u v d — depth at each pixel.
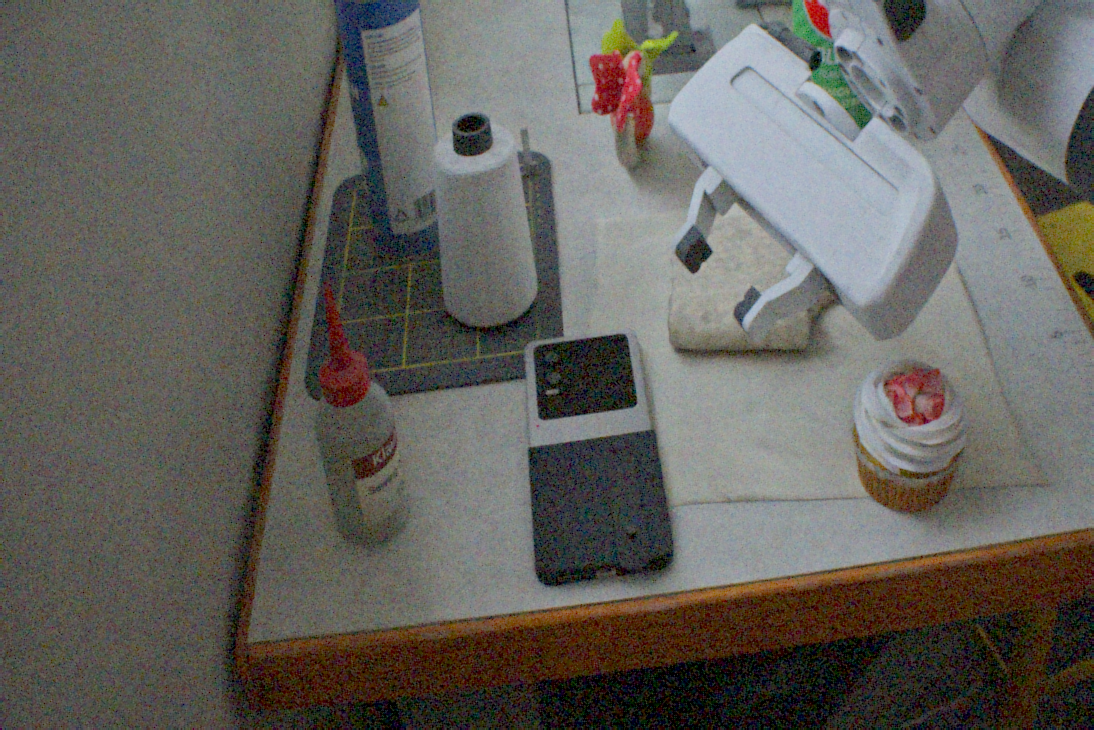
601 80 0.862
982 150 0.899
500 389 0.762
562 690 1.570
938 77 0.651
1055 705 1.459
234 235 0.747
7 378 0.418
